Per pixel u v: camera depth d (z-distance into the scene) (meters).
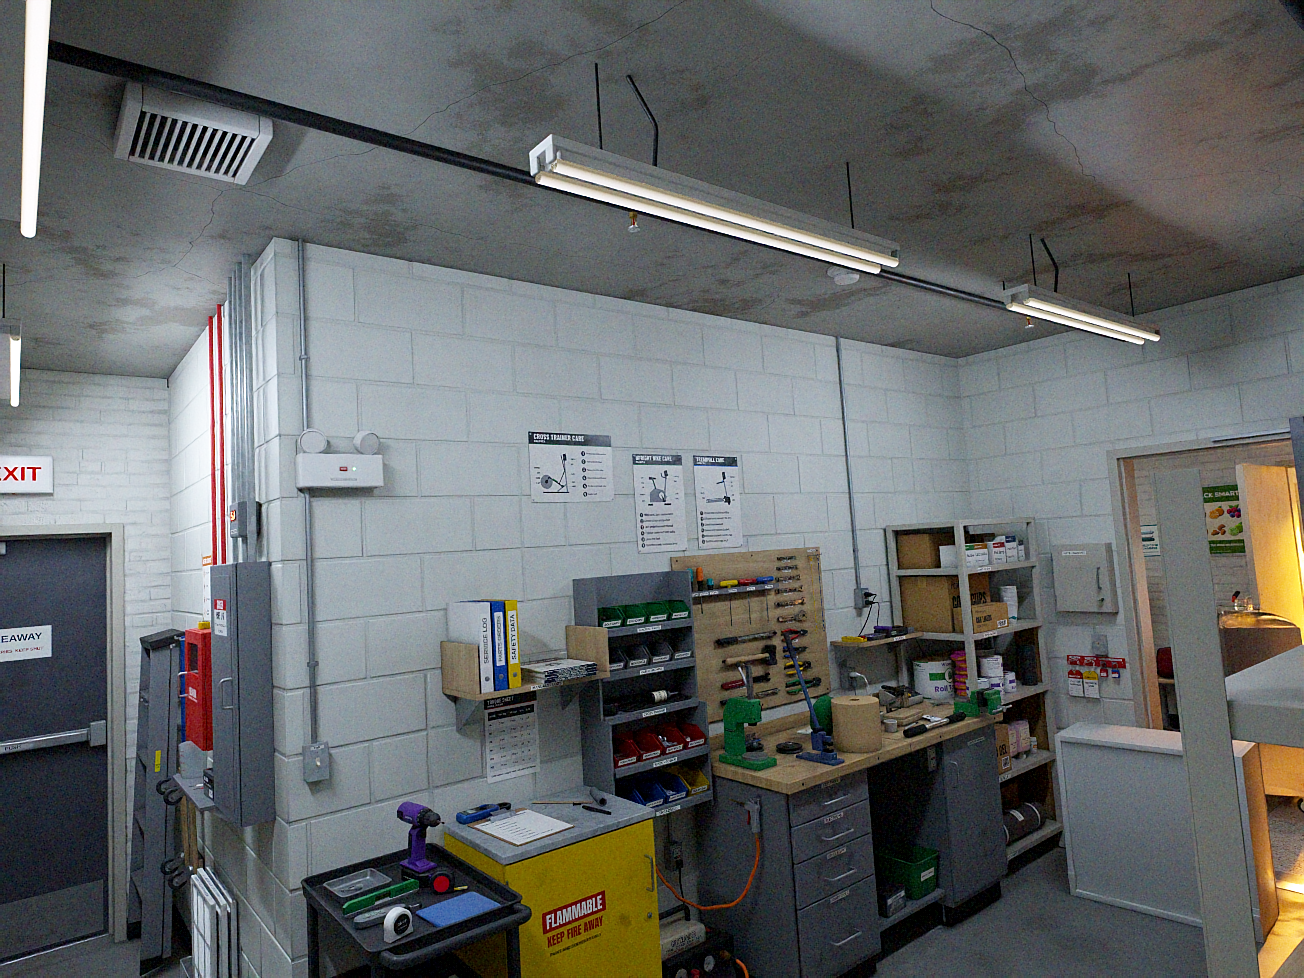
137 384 4.361
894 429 4.695
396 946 2.017
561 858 2.562
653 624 3.254
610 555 3.360
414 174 2.286
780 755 3.397
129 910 4.044
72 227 2.490
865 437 4.515
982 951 3.444
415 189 2.379
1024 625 4.460
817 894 3.084
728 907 3.109
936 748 3.710
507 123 2.048
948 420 5.063
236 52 1.704
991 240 3.097
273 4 1.566
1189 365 4.178
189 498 3.911
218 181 2.257
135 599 4.256
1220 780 0.657
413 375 2.909
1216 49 1.915
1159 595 7.051
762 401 4.025
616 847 2.692
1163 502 0.690
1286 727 0.625
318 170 2.229
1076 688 4.577
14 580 4.083
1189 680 0.674
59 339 3.617
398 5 1.591
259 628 2.643
